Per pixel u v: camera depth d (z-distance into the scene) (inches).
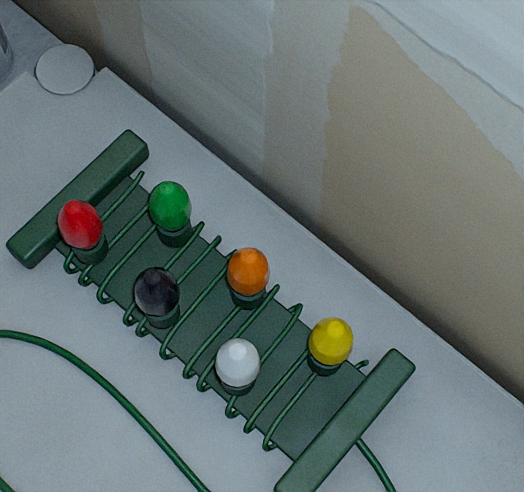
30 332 23.44
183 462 22.08
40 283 23.95
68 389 22.90
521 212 16.60
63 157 25.36
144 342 23.38
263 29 18.43
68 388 22.91
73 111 25.92
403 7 14.45
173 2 20.57
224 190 25.05
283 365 22.97
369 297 23.93
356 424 21.81
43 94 26.11
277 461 22.30
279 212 24.82
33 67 28.19
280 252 24.38
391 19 14.94
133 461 22.25
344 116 18.77
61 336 23.41
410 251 21.59
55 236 23.73
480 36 13.62
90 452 22.31
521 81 13.73
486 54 13.84
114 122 25.80
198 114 24.93
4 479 22.04
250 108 22.00
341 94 18.14
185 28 21.18
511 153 15.38
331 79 17.97
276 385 22.30
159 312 20.93
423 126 16.79
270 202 24.91
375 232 22.25
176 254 23.54
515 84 13.89
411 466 22.30
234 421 22.65
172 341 23.16
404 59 15.56
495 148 15.62
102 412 22.69
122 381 22.99
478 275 19.91
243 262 20.28
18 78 26.29
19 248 23.39
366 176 20.20
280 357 23.05
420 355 23.36
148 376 23.05
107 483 22.04
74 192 24.01
